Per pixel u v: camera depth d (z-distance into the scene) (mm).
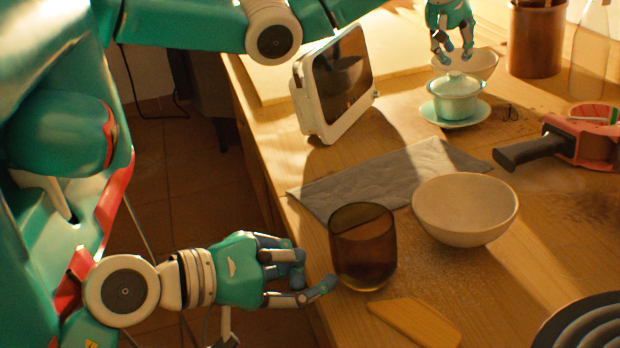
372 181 873
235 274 571
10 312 432
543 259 687
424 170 882
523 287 652
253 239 589
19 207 543
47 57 526
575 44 1150
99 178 690
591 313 470
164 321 1888
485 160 891
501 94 1083
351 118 1039
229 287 569
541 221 748
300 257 608
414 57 1262
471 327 611
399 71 1208
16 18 486
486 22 1427
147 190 2622
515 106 1035
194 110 3337
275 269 642
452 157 904
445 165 888
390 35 1406
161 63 3270
